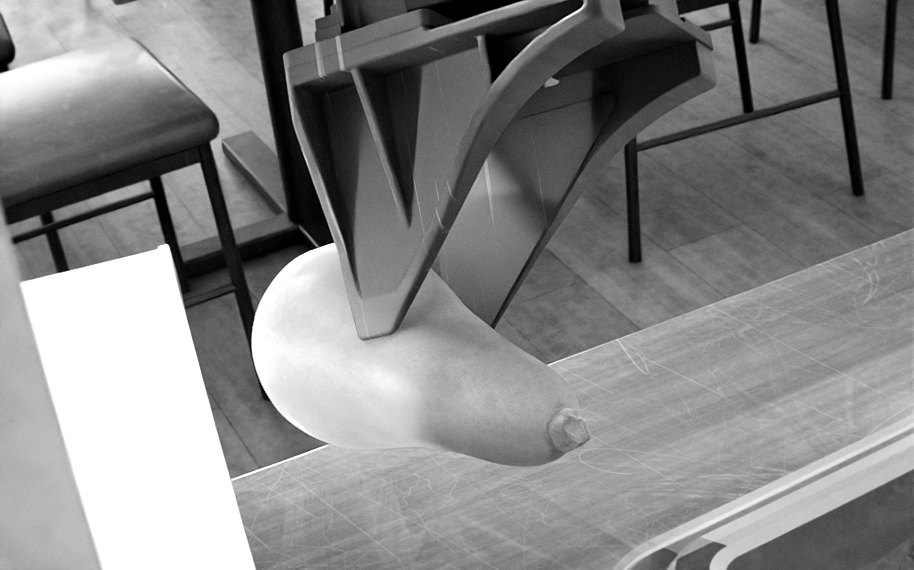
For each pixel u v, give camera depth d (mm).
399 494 615
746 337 679
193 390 352
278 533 603
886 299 691
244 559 333
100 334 357
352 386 515
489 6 507
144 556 332
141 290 363
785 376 652
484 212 567
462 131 496
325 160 509
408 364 506
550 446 489
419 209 502
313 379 519
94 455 343
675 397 648
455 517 600
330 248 537
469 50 496
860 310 686
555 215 557
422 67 502
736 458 611
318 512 611
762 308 696
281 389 529
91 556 150
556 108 561
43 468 144
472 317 518
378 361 510
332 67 496
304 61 500
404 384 506
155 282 364
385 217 506
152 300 362
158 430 346
